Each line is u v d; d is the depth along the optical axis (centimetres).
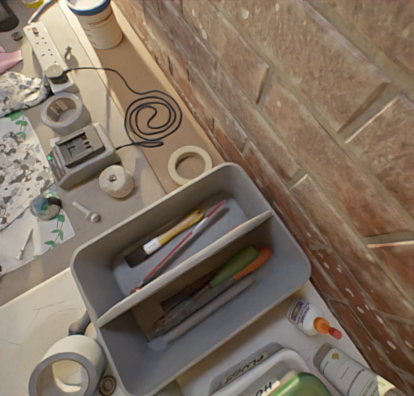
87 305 34.6
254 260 44.9
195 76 45.5
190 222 48.7
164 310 43.5
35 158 56.6
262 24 22.2
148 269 47.1
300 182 31.1
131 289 45.9
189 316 43.3
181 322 42.9
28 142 58.5
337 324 44.1
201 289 43.5
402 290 24.4
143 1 50.1
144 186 54.8
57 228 51.6
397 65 14.2
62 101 58.7
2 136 58.6
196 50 38.8
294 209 37.1
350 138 20.1
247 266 44.7
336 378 34.4
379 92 16.0
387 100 15.9
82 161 50.6
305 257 36.8
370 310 31.9
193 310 43.7
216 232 49.4
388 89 15.5
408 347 28.2
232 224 50.0
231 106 38.0
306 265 36.6
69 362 42.2
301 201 33.6
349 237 27.5
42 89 60.6
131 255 46.7
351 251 28.6
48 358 35.9
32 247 50.3
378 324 31.9
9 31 70.9
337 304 41.2
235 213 50.7
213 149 57.9
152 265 47.3
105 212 52.8
